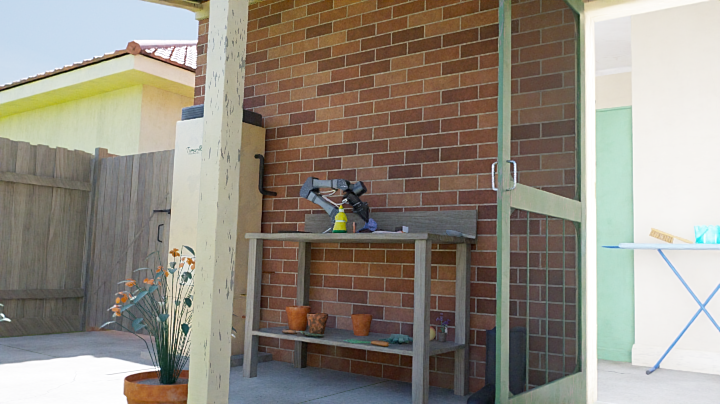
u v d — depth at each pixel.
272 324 4.233
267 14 4.568
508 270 2.306
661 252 4.252
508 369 2.276
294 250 4.183
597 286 4.816
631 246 4.230
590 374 3.145
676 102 4.529
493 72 3.452
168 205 4.914
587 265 3.160
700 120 4.424
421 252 2.970
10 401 2.798
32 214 5.141
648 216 4.564
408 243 3.635
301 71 4.309
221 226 1.916
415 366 2.928
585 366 2.986
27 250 5.109
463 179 3.496
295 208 4.215
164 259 4.877
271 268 4.290
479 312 3.360
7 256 4.976
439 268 3.528
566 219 2.864
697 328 4.306
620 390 3.531
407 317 3.619
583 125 3.092
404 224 3.654
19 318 5.014
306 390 3.257
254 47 4.614
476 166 3.456
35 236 5.156
